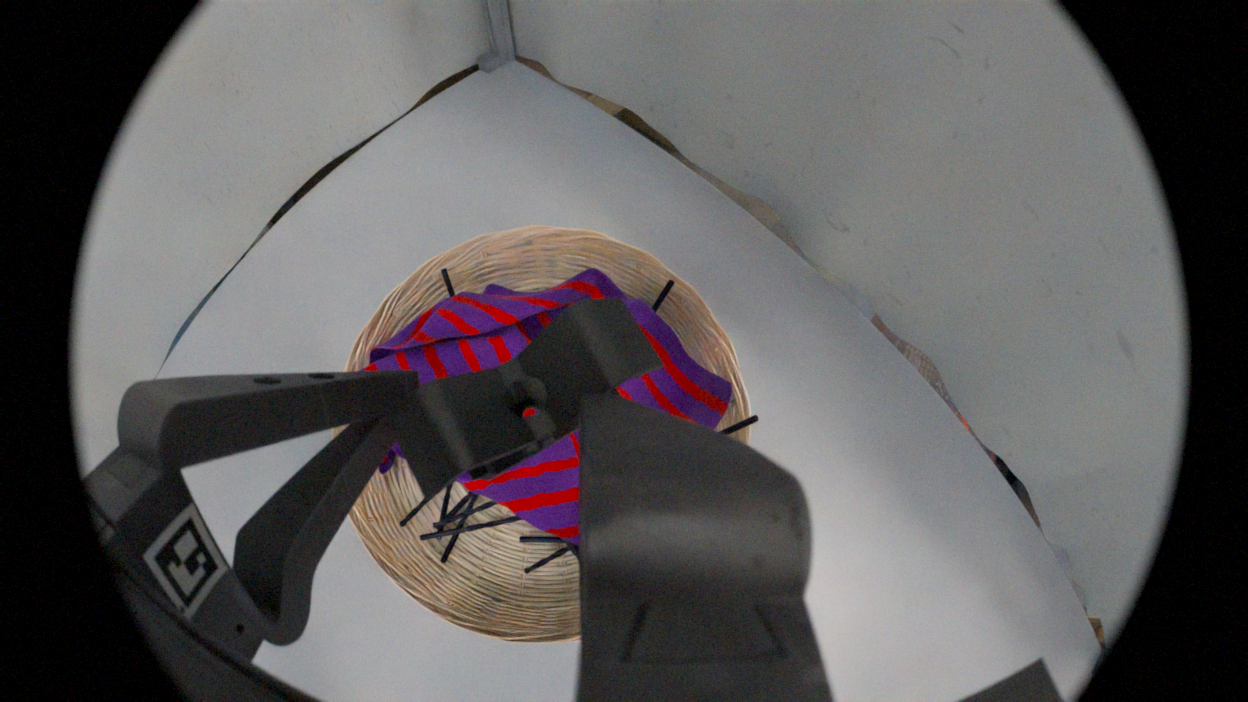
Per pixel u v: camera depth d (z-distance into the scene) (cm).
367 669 23.4
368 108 35.3
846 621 26.4
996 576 27.1
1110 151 9.5
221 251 30.5
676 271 34.3
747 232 35.9
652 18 28.2
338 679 22.6
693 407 28.9
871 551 28.2
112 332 20.4
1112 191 10.8
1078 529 23.3
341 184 36.3
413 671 23.8
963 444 31.0
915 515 29.0
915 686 24.2
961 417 105.7
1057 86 10.4
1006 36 10.7
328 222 34.8
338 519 7.6
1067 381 19.7
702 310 26.5
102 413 21.6
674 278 27.5
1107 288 14.2
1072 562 26.7
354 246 34.0
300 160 33.9
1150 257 10.1
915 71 16.7
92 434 20.2
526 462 26.6
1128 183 9.5
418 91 39.4
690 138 35.7
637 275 29.3
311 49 24.7
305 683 21.9
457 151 37.6
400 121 39.1
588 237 27.5
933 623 26.1
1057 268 17.5
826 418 31.2
